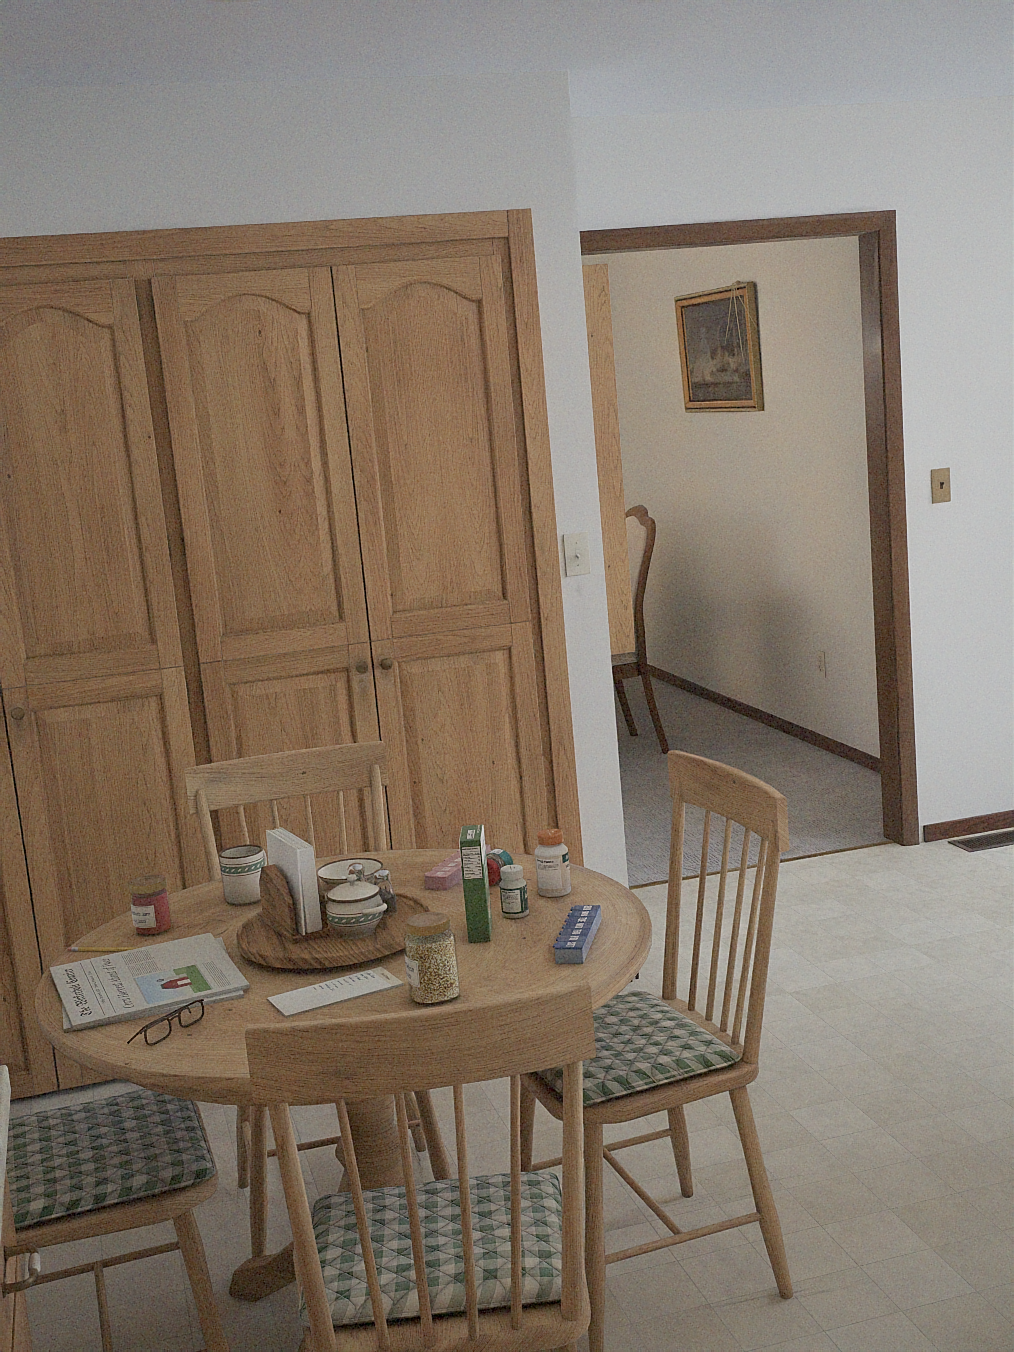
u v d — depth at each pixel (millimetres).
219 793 3330
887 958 4385
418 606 4034
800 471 6631
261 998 2498
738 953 4515
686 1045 2811
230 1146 3620
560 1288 2122
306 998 2470
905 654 5232
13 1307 1821
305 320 3845
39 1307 3043
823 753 6684
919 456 5150
